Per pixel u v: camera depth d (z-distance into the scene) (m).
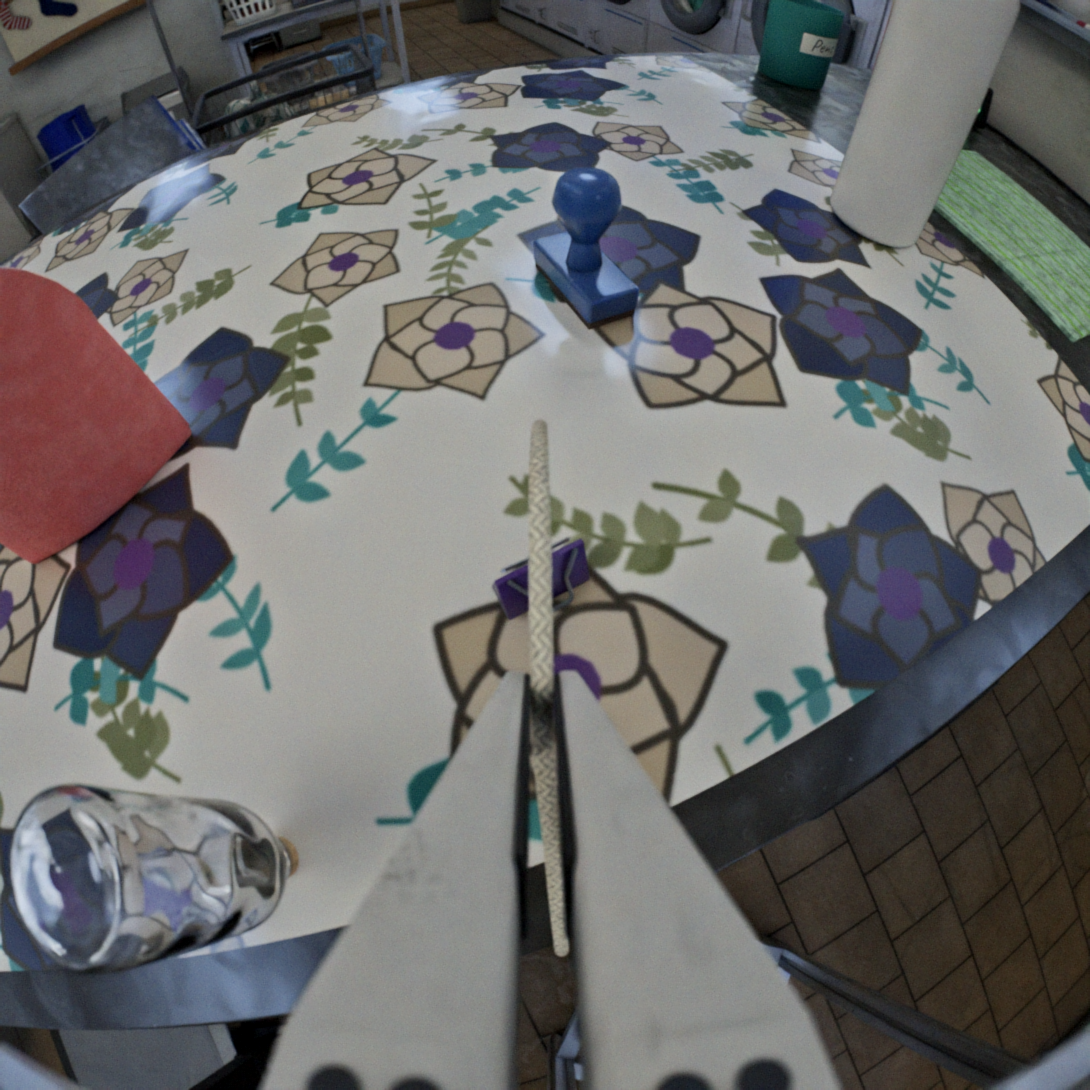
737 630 0.190
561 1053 0.773
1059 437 0.232
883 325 0.262
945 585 0.195
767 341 0.252
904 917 0.954
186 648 0.188
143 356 0.261
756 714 0.177
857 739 0.172
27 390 0.140
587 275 0.246
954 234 0.319
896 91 0.209
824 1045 0.831
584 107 0.383
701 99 0.401
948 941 0.908
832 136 0.383
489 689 0.183
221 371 0.251
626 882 0.053
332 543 0.207
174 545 0.208
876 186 0.265
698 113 0.383
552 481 0.218
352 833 0.161
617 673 0.185
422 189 0.320
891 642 0.186
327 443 0.228
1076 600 0.190
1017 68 0.392
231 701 0.180
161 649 0.188
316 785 0.168
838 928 0.963
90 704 0.177
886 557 0.202
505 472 0.220
